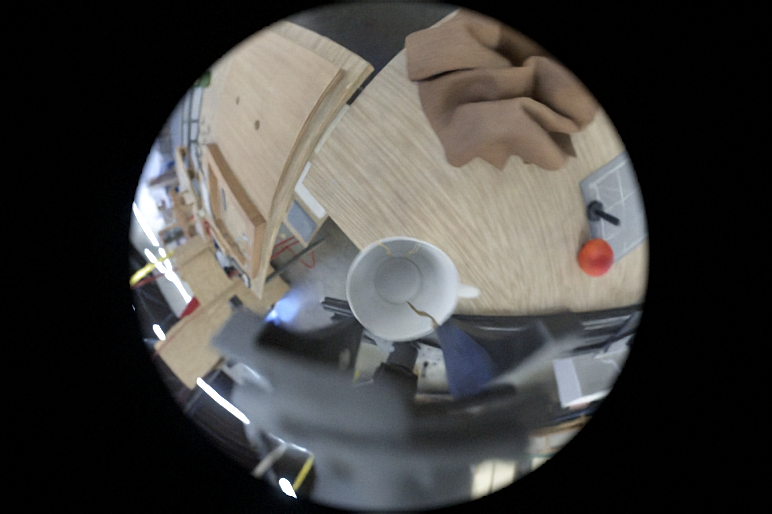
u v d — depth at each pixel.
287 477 1.612
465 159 0.128
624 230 0.082
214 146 0.265
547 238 0.157
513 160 0.133
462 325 0.087
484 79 0.070
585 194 0.103
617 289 0.116
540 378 1.546
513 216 0.165
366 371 3.603
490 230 0.187
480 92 0.086
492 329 0.237
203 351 0.881
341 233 1.326
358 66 0.120
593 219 0.104
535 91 0.067
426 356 0.330
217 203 0.434
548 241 0.158
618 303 0.121
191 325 0.892
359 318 0.114
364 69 0.123
